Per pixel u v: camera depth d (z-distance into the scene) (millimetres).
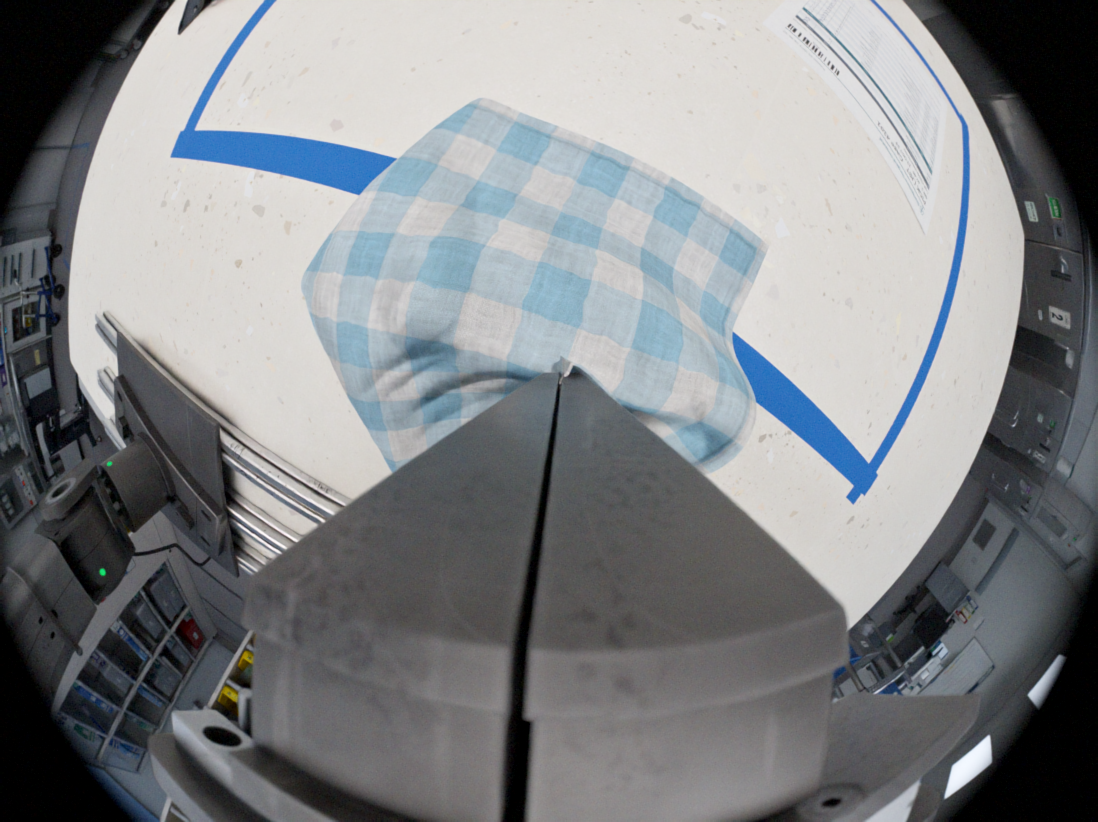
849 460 191
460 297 108
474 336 112
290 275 141
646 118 115
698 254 141
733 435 126
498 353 115
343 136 113
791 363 163
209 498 166
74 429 727
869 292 142
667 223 136
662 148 122
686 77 102
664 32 89
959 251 111
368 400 144
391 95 106
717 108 109
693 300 144
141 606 871
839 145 105
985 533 1398
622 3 80
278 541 191
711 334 139
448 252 106
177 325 143
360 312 117
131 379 129
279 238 132
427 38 91
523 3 82
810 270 141
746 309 152
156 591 1095
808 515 209
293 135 107
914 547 265
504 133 117
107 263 102
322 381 165
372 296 114
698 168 125
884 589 298
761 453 185
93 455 1142
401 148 120
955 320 139
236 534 217
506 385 150
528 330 112
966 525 1720
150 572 1028
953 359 155
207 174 104
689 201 131
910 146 84
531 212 124
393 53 93
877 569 265
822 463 191
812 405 173
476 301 108
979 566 1307
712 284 146
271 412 171
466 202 117
